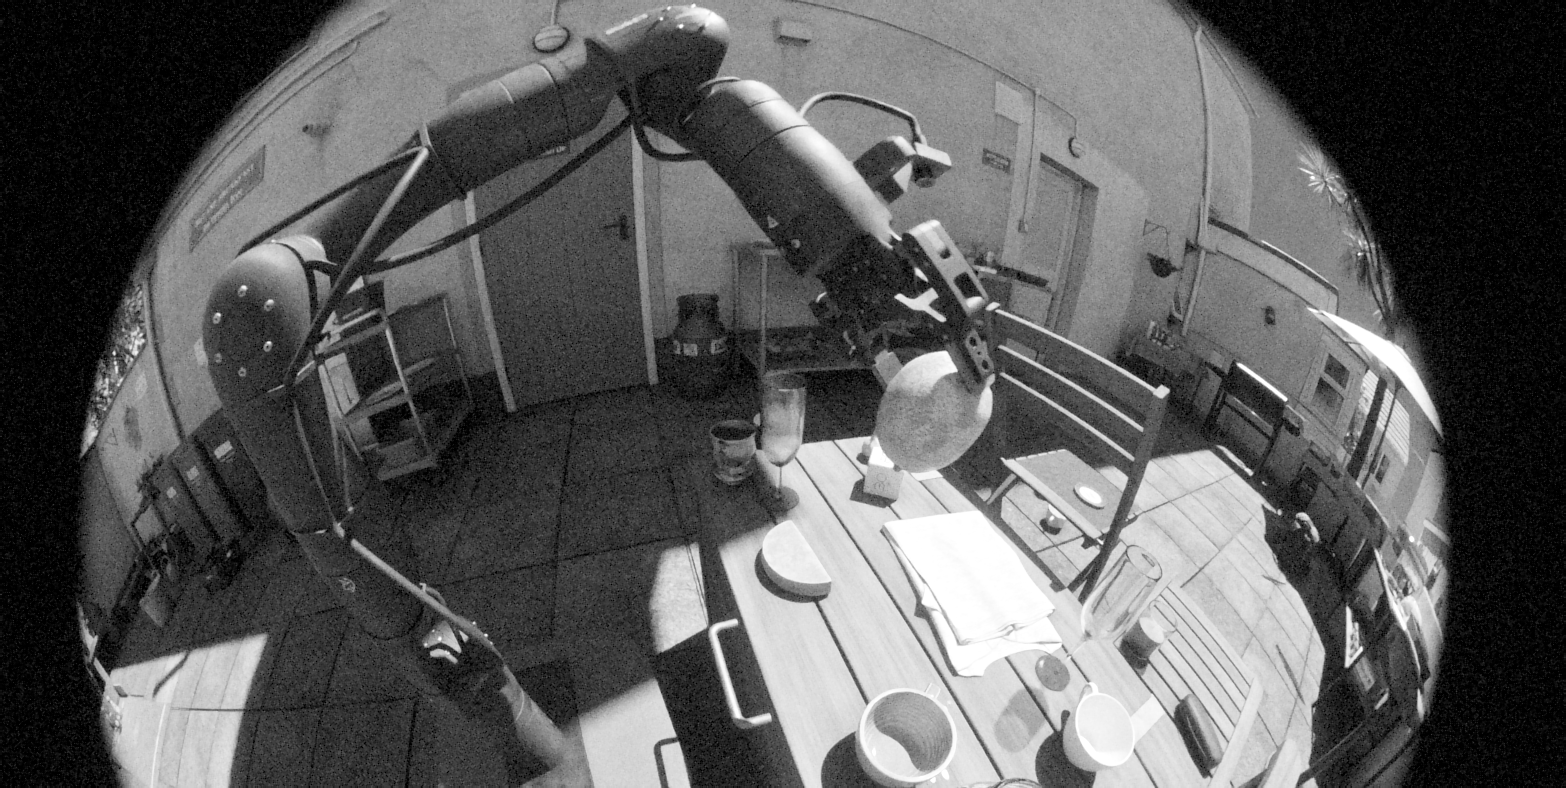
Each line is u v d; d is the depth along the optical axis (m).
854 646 0.507
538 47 0.836
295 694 0.795
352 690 0.876
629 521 1.508
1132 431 0.542
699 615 1.203
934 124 1.673
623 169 1.576
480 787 0.532
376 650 1.002
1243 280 2.087
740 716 0.441
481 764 0.563
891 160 0.183
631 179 1.631
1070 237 2.613
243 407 0.098
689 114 0.186
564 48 0.914
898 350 2.371
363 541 0.215
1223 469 2.335
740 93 0.152
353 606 0.232
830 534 0.661
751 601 0.559
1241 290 2.195
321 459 0.163
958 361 0.216
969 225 2.252
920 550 0.624
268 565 1.217
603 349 2.260
